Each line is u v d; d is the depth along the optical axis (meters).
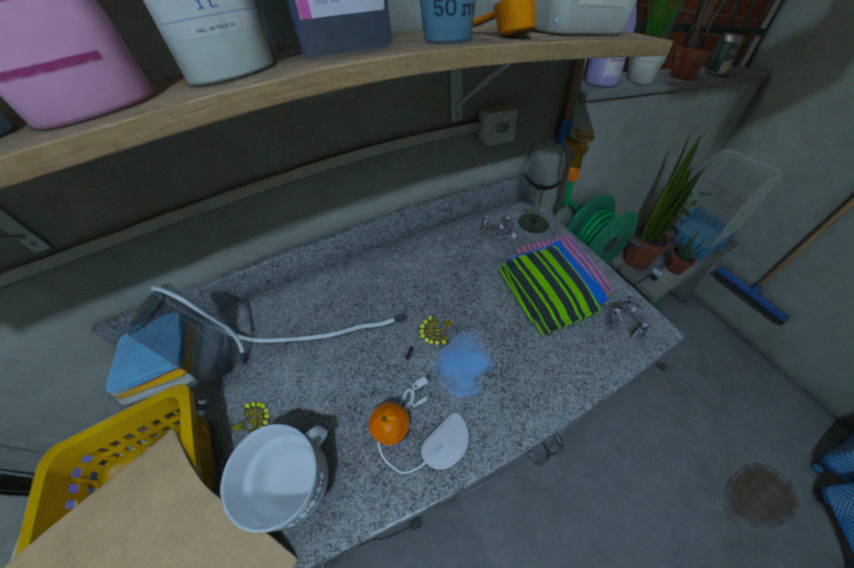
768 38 0.906
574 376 0.465
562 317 0.530
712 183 1.218
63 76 0.162
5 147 0.164
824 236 0.978
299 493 0.358
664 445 1.109
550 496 1.026
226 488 0.299
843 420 1.083
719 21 1.946
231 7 0.189
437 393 0.458
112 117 0.183
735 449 1.069
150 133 0.187
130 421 0.350
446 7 0.241
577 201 0.943
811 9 0.780
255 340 0.509
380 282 0.608
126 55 0.186
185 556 0.268
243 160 0.432
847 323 0.990
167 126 0.190
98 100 0.180
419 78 0.472
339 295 0.589
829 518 0.876
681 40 2.237
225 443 0.403
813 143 0.914
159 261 0.464
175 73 0.317
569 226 0.949
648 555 0.874
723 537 0.882
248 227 0.511
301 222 0.561
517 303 0.565
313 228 0.583
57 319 0.429
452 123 0.563
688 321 1.503
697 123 0.957
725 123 1.055
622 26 0.335
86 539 0.249
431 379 0.470
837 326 1.023
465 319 0.545
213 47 0.197
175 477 0.294
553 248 0.618
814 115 0.882
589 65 0.654
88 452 0.335
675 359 1.362
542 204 0.871
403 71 0.246
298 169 0.478
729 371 1.297
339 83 0.230
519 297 0.562
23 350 0.429
